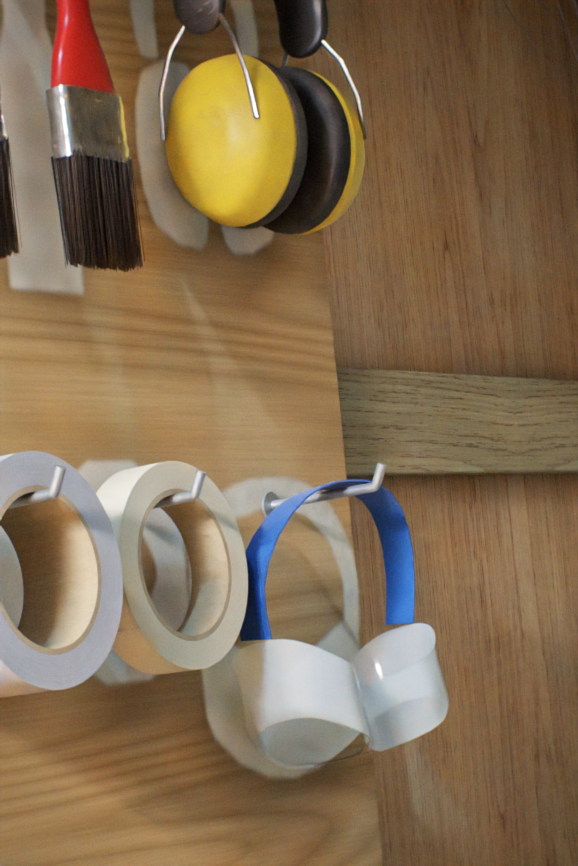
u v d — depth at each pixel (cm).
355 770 142.6
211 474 133.9
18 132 123.0
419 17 168.3
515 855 165.2
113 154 122.2
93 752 122.1
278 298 141.9
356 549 152.6
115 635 113.8
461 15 173.7
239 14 142.0
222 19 130.2
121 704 124.5
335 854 139.7
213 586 126.6
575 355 182.4
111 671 124.1
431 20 169.7
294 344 142.7
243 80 129.6
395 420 154.8
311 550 141.5
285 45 140.3
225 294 137.2
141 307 130.3
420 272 163.9
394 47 164.7
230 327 137.2
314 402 143.8
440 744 158.4
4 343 120.2
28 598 115.8
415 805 154.9
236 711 133.0
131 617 118.9
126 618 119.0
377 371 153.7
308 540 141.4
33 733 118.3
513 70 179.6
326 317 146.1
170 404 131.4
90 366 125.8
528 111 180.9
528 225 178.5
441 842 157.0
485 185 173.5
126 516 119.7
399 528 141.3
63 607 114.2
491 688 165.2
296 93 131.7
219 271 137.0
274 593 137.7
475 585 165.0
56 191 119.9
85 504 113.7
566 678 174.8
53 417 122.7
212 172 129.7
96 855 121.3
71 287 125.2
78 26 121.8
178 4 131.7
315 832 138.2
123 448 127.4
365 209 158.7
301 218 135.5
